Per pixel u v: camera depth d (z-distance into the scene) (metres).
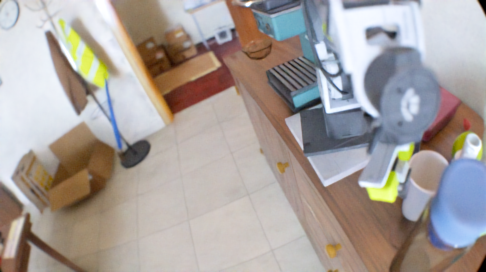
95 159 1.946
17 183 1.685
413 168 0.275
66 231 1.680
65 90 1.527
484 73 0.296
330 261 0.613
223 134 1.945
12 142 1.831
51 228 1.774
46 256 1.499
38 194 1.842
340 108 0.398
